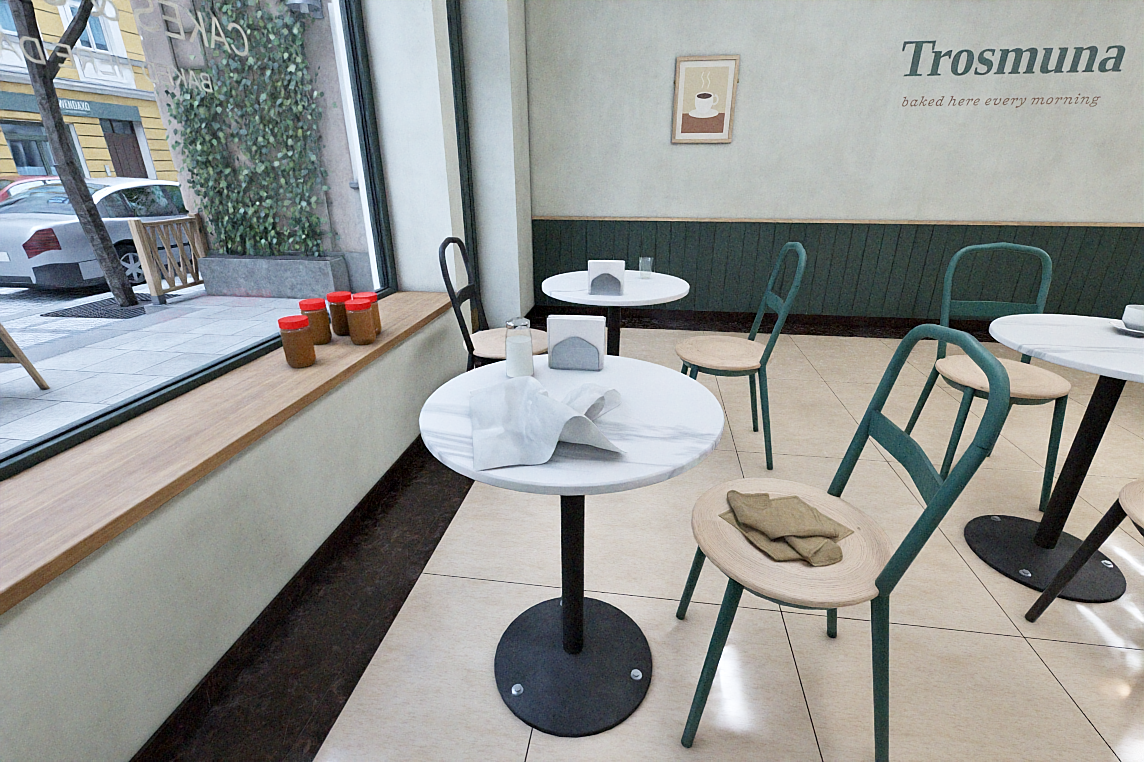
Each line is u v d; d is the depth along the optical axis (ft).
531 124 12.816
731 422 8.417
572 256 13.839
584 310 14.351
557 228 13.622
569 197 13.331
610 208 13.289
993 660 4.360
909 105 11.577
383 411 6.440
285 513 4.753
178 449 3.855
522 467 2.725
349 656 4.405
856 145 12.006
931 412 8.751
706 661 3.472
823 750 3.690
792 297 6.219
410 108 7.709
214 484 3.943
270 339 5.981
